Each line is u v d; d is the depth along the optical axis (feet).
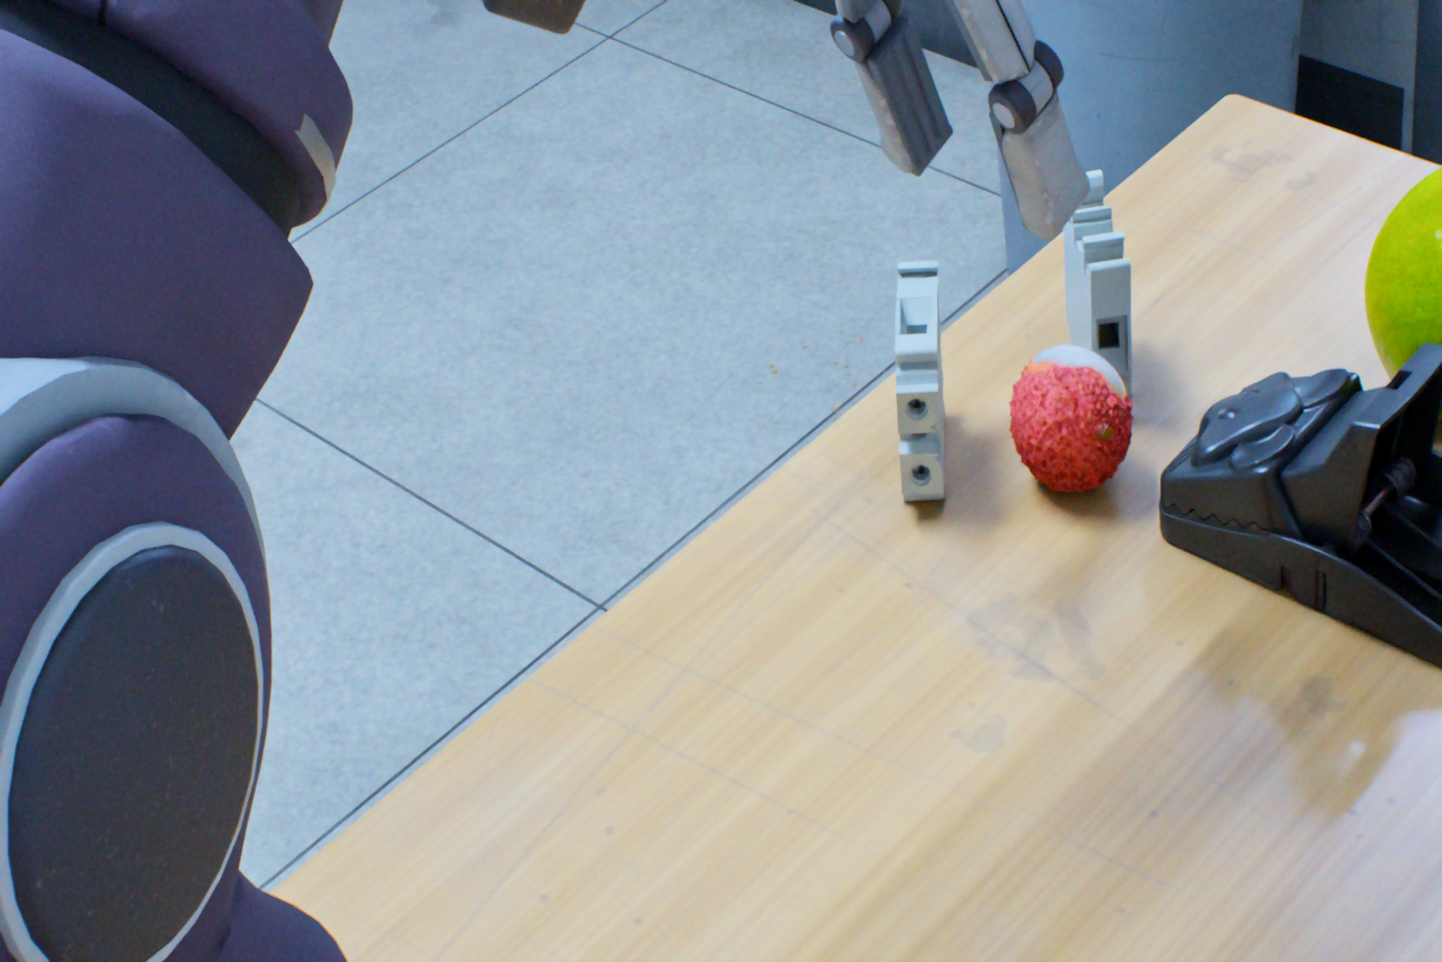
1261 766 2.108
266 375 0.973
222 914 0.970
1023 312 2.648
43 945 0.853
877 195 7.776
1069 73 6.579
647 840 2.117
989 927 2.004
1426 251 2.317
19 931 0.844
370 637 6.421
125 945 0.886
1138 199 2.791
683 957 2.014
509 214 7.919
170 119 0.920
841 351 7.163
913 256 7.496
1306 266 2.658
